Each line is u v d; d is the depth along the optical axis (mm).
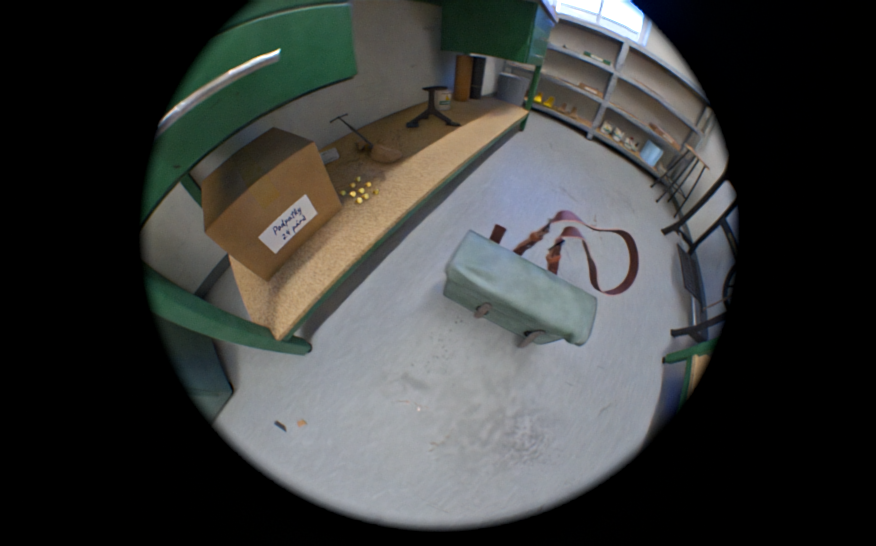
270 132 406
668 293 518
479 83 1077
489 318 507
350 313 511
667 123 852
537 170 975
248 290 343
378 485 205
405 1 514
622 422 253
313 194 403
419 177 600
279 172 299
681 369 278
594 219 778
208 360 251
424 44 800
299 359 405
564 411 334
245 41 65
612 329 470
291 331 333
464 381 415
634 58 715
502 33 594
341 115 664
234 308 449
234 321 200
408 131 802
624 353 408
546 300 319
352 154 686
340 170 623
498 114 1010
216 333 154
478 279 347
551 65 1326
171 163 61
